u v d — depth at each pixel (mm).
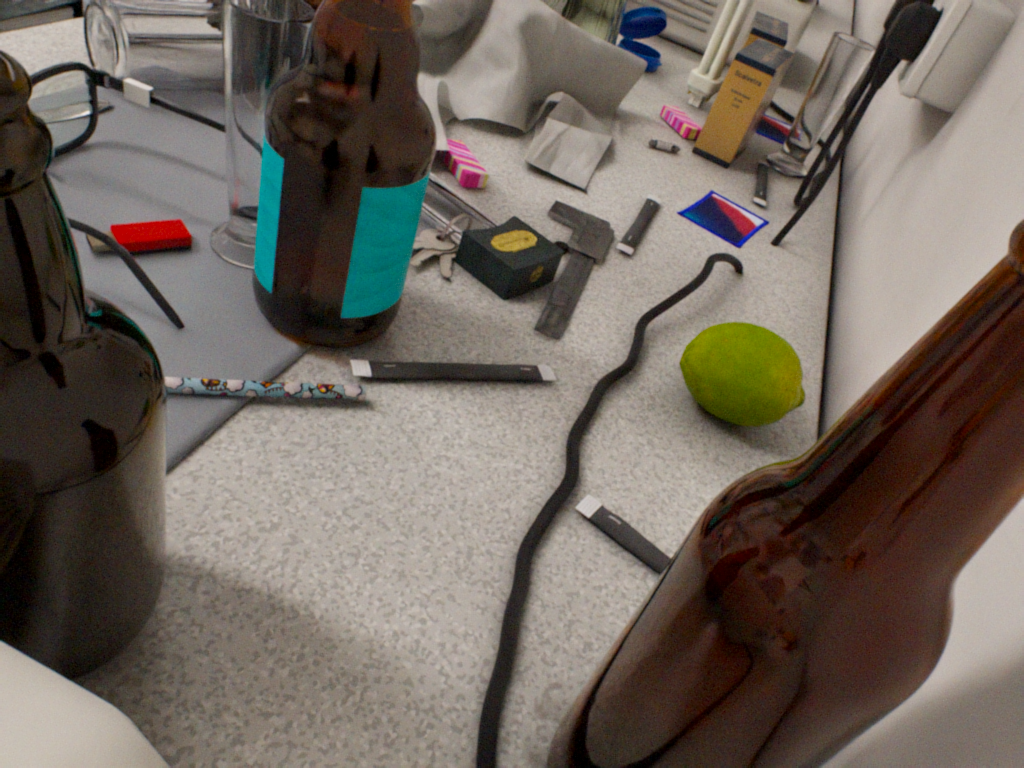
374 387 380
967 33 516
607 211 606
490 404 395
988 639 228
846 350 524
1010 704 206
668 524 367
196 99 543
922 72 536
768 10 1004
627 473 386
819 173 808
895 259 513
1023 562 229
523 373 412
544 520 337
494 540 330
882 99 869
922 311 415
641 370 457
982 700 218
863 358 478
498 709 268
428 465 351
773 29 830
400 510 328
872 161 753
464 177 560
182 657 256
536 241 489
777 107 957
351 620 283
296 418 350
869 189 703
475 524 334
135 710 240
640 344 459
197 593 274
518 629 301
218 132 517
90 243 389
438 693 272
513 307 467
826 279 629
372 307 376
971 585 249
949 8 518
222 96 558
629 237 568
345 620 283
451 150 579
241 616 272
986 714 213
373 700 264
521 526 340
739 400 409
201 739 239
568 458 372
